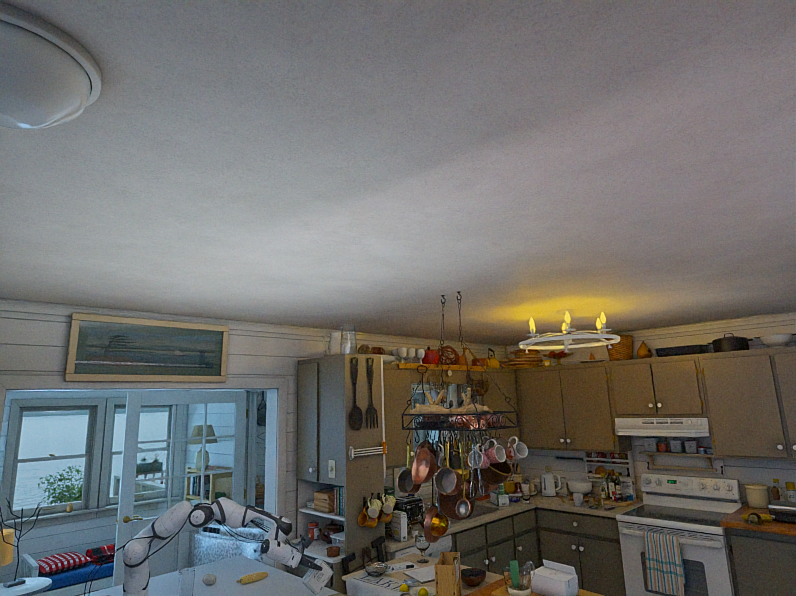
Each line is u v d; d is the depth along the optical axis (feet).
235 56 2.957
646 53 3.049
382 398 12.101
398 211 5.430
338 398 11.483
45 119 2.933
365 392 11.757
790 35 2.936
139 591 8.103
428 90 3.340
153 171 4.340
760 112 3.736
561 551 14.782
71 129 3.658
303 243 6.391
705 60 3.132
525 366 17.543
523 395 17.508
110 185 4.580
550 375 16.872
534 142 4.064
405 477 9.214
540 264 7.769
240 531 12.659
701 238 6.733
